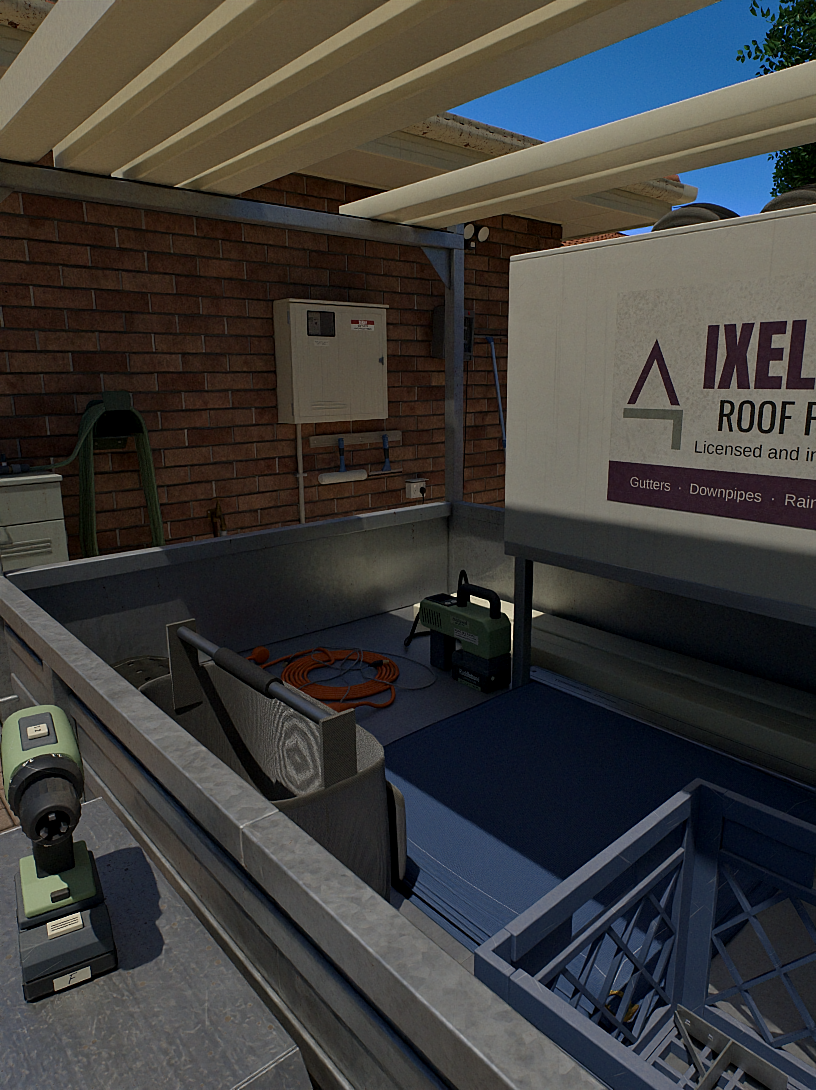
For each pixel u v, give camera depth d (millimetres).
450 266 2057
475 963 513
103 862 824
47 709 704
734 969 728
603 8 799
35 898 666
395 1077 527
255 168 1391
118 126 1155
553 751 1305
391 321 4099
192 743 765
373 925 509
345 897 536
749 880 972
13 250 2851
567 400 1362
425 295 4237
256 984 703
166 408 3347
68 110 1080
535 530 1470
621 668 1579
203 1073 573
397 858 933
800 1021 775
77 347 3060
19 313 2900
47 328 2977
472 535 2156
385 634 1945
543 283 1363
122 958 688
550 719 1421
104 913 673
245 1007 633
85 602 1558
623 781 1207
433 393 4392
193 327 3368
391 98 1068
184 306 3325
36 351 2970
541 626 1847
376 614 2109
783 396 1068
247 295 3513
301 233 3647
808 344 1031
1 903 762
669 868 698
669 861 698
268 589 1849
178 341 3332
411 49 890
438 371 4400
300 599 1918
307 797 783
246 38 856
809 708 1383
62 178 1379
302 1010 648
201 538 3568
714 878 723
